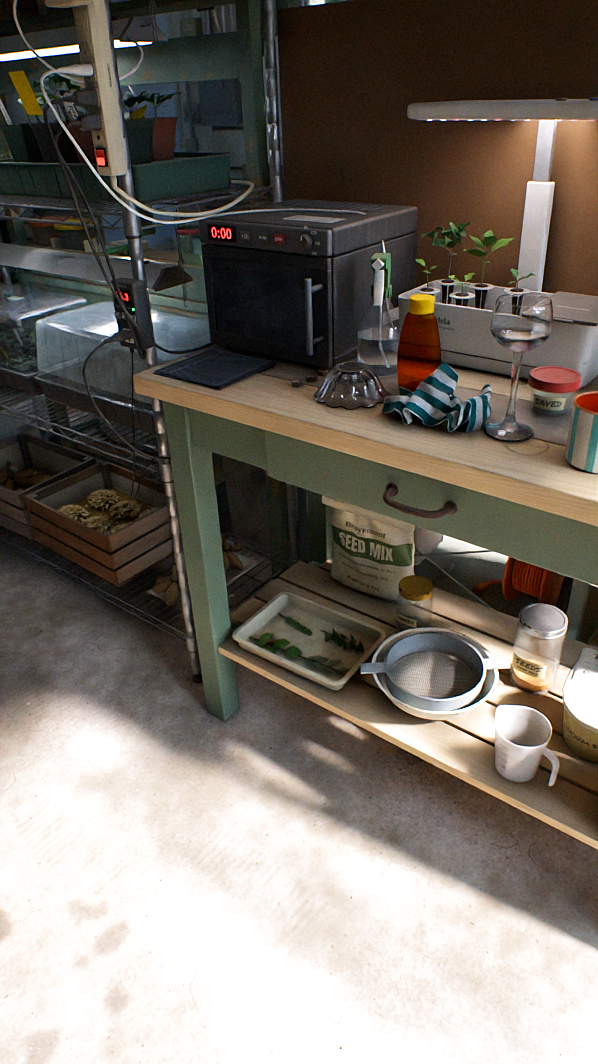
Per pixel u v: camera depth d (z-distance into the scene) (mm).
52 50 1495
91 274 1708
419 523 1110
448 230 1318
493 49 1243
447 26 1271
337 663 1591
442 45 1290
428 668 1507
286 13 1442
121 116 1222
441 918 1336
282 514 2139
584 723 1290
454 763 1348
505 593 1888
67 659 1994
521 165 1300
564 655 1589
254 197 1691
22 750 1719
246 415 1209
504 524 1016
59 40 1452
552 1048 1143
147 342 1392
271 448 1238
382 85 1389
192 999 1228
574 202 1274
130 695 1867
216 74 1616
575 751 1352
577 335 1153
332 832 1502
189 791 1603
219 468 2558
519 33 1207
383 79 1383
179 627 2098
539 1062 1126
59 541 2130
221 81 4112
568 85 1198
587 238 1287
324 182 1560
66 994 1240
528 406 1156
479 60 1264
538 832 1484
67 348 2067
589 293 1327
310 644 1648
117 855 1472
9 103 5448
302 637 1670
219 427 1323
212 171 1507
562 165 1259
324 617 1713
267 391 1251
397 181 1458
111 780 1636
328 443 1124
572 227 1294
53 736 1754
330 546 1940
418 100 1361
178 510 1501
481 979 1240
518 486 951
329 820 1528
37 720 1801
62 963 1286
